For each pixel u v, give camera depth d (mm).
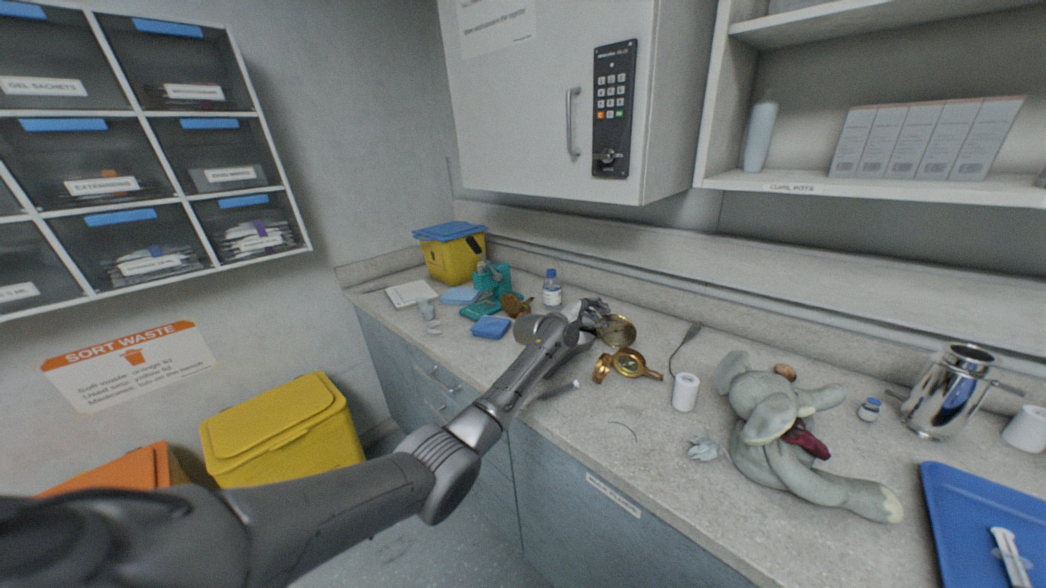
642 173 675
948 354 567
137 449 1025
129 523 189
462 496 459
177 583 178
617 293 1167
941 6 468
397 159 1409
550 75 724
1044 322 561
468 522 1317
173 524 198
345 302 1406
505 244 1501
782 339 865
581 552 820
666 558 603
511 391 562
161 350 1038
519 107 810
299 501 267
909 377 723
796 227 770
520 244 1433
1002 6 482
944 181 511
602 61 628
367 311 1236
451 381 987
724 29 548
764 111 657
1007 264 588
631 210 1031
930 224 631
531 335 687
